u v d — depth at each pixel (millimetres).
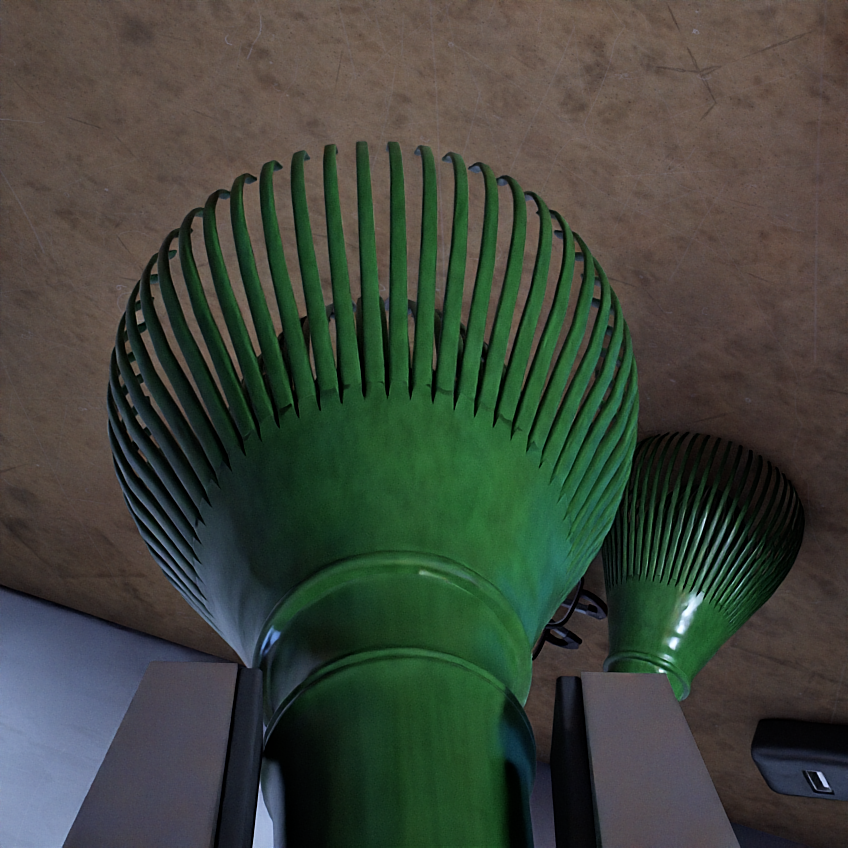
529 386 212
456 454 200
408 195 563
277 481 198
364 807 159
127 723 162
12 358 688
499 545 197
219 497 203
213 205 228
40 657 819
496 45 508
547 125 525
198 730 162
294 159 230
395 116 539
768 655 694
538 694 763
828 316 551
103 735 803
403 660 174
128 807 152
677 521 592
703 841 155
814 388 577
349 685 173
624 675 175
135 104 566
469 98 526
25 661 818
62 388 693
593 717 169
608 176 534
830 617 665
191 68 548
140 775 156
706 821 157
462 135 538
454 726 169
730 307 560
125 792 154
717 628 592
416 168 553
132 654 824
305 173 568
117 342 229
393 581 186
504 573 196
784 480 609
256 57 537
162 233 609
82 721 806
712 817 158
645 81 503
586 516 218
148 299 225
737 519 594
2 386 704
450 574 188
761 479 617
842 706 706
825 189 514
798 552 620
